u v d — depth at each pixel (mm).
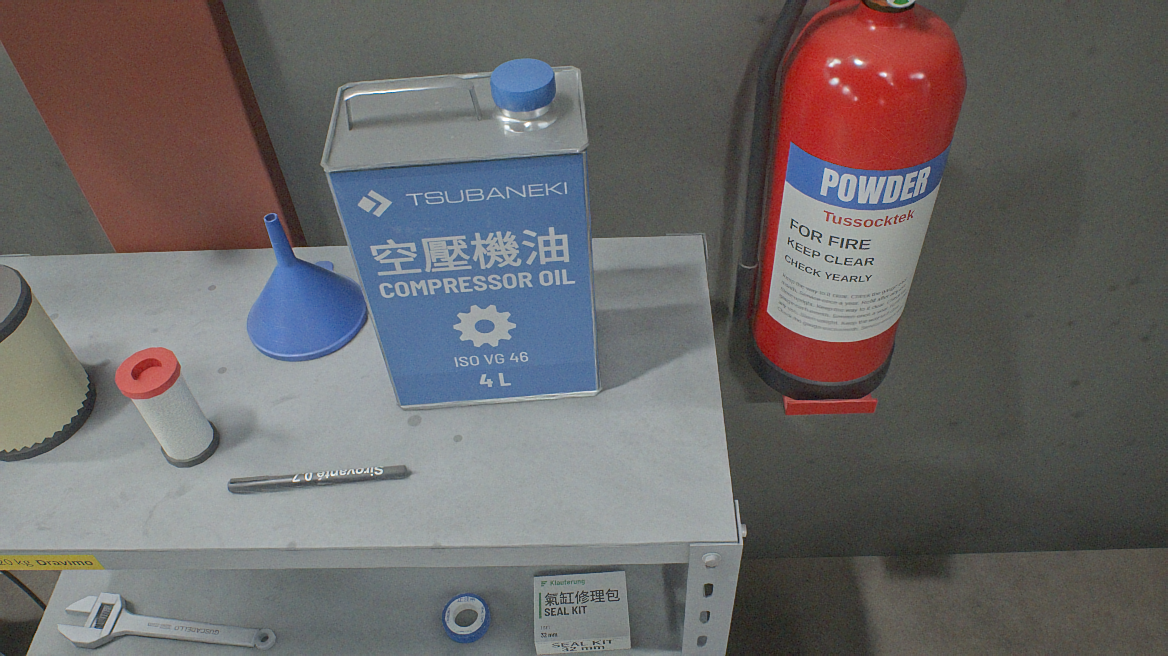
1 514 741
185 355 854
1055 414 1217
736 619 1430
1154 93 854
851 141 701
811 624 1418
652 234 988
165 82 818
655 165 921
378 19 806
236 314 889
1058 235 986
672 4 795
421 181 621
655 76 847
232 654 985
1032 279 1034
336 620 1008
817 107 701
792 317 861
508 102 617
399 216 642
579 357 763
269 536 717
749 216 825
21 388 740
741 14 801
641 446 762
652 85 854
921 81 673
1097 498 1368
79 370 805
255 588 1039
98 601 1018
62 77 814
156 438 789
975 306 1067
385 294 696
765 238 852
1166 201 950
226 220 937
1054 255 1007
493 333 735
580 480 742
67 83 818
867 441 1262
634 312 868
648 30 813
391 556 718
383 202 632
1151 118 875
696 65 838
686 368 818
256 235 952
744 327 1095
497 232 659
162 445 754
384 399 808
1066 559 1472
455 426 784
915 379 1164
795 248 805
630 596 1014
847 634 1405
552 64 838
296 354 838
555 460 756
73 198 954
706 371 814
